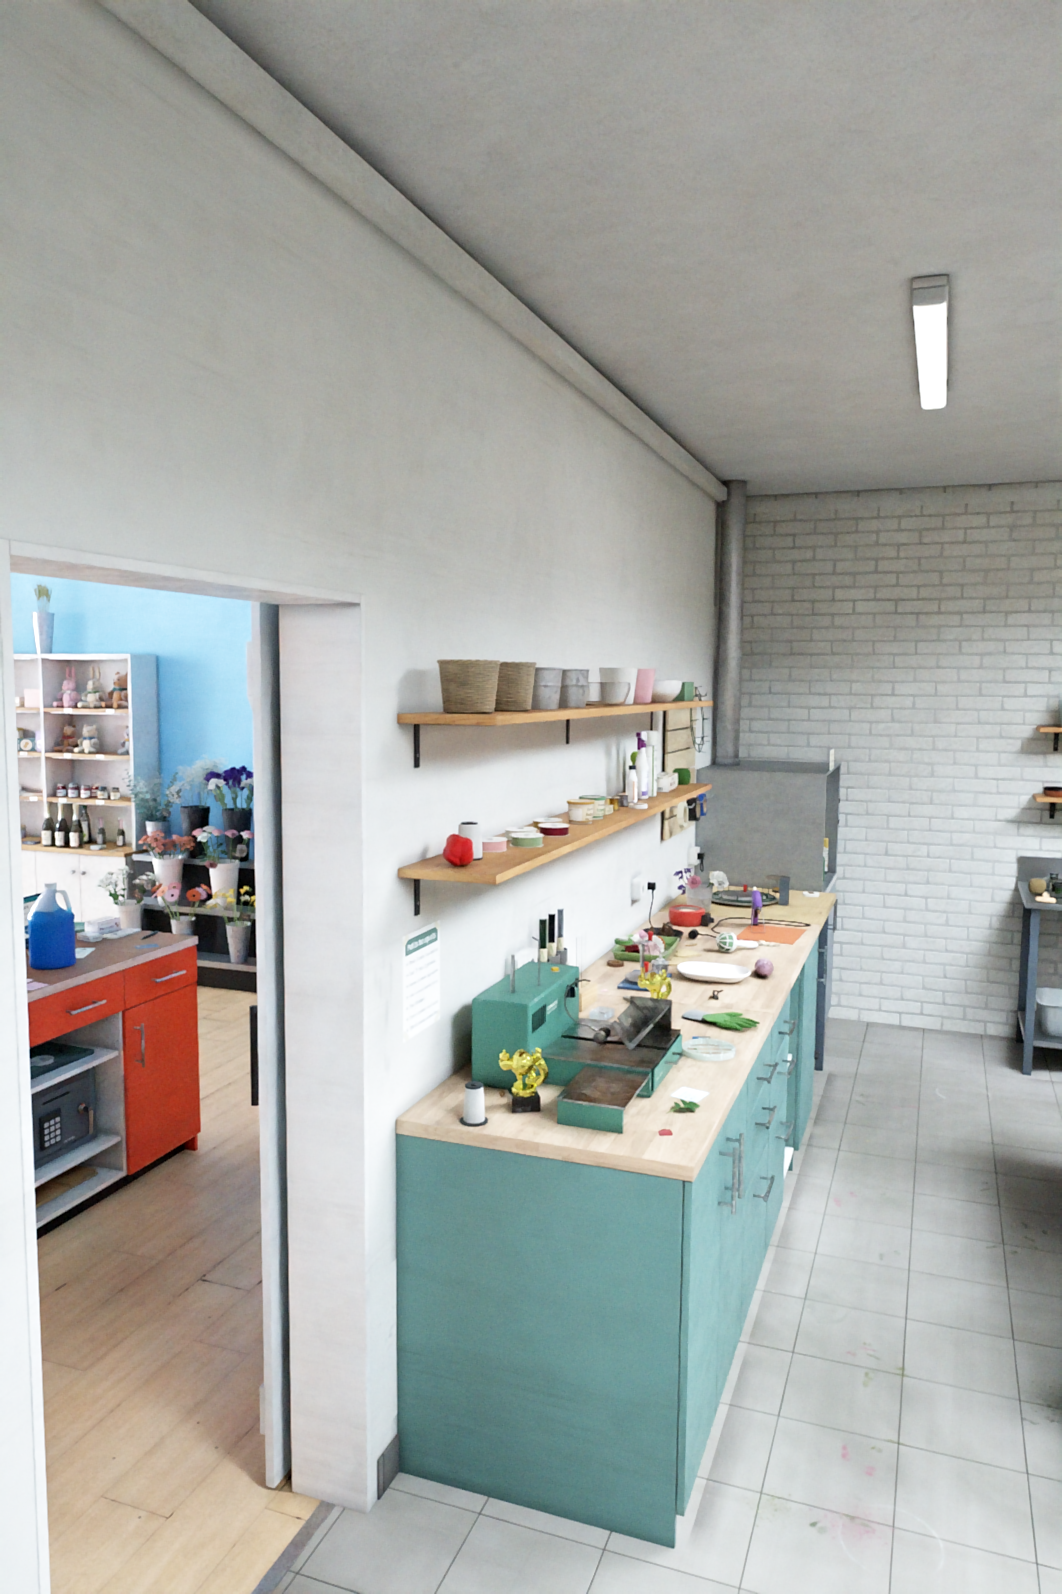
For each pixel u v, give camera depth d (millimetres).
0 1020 1514
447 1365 2667
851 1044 6025
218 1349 3239
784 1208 4137
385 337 2445
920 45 1867
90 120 1598
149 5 1615
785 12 1778
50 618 8002
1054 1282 3639
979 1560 2481
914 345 3519
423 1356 2688
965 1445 2856
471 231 2654
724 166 2309
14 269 1481
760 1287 3595
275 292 2046
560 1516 2598
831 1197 4229
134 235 1693
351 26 1825
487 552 3036
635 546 4457
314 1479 2647
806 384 3988
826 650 6304
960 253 2765
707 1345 2678
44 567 1665
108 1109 4193
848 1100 5215
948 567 6043
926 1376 3140
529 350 3266
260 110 1900
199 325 1846
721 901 5212
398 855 2612
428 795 2751
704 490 5620
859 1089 5358
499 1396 2625
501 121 2131
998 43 1859
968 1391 3075
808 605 6315
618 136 2186
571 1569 2447
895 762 6233
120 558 1691
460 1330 2645
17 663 8324
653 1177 2440
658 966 4001
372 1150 2553
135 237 1695
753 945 4358
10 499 1492
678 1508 2494
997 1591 2397
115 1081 4168
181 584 1946
